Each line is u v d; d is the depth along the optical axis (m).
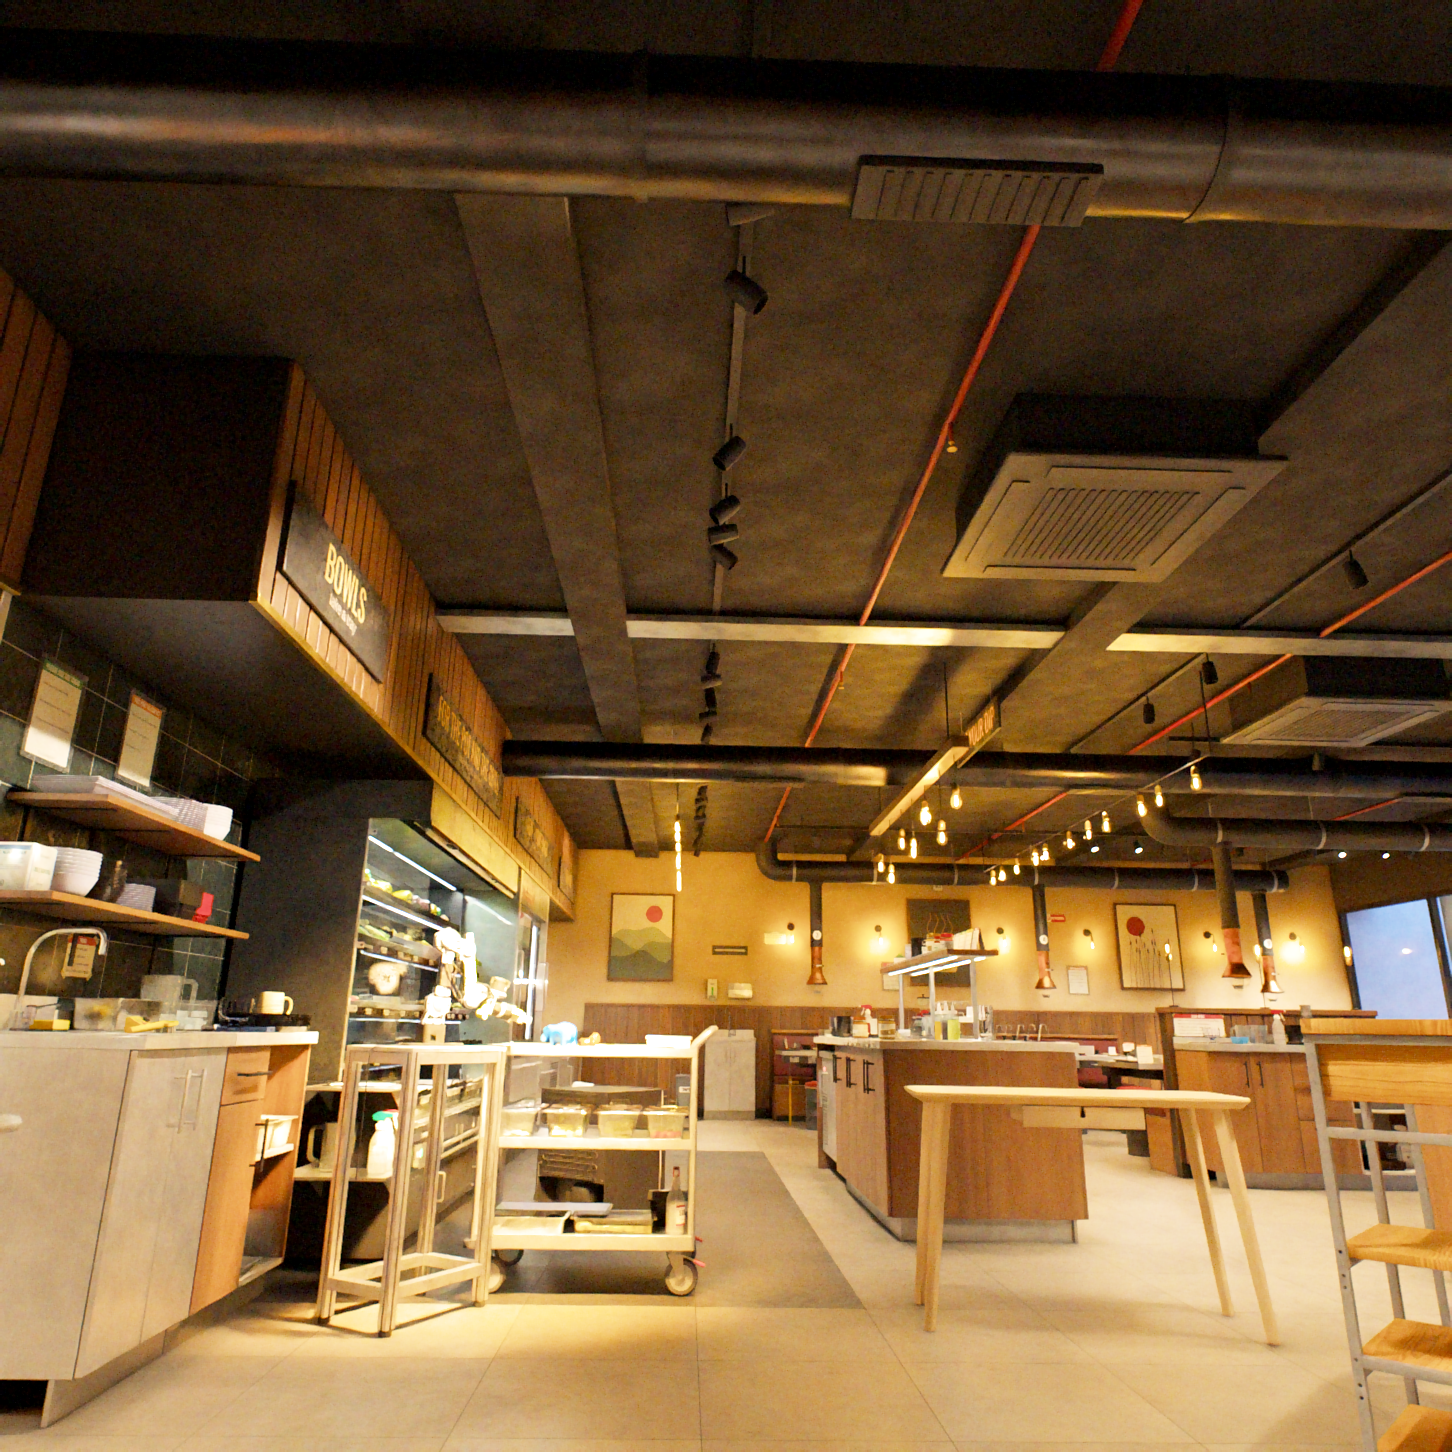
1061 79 2.038
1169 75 2.073
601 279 2.902
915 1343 3.165
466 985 3.716
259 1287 3.601
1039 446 3.324
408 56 2.002
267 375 3.244
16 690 3.032
